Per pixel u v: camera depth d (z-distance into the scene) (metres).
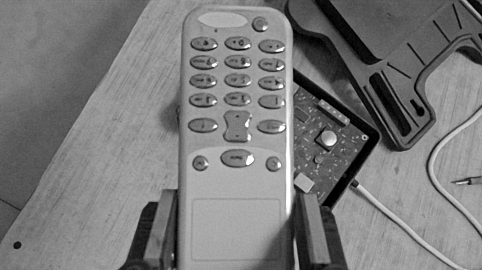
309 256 0.134
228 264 0.151
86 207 0.471
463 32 0.576
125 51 0.544
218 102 0.158
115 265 0.453
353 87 0.528
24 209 0.463
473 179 0.524
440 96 0.573
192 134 0.155
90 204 0.472
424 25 0.559
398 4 0.519
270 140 0.158
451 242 0.503
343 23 0.500
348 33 0.506
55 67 1.403
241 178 0.155
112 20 1.490
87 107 0.512
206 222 0.152
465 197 0.525
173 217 0.147
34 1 1.482
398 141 0.516
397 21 0.515
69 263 0.449
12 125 1.319
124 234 0.465
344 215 0.500
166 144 0.507
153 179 0.490
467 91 0.581
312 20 0.511
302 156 0.477
